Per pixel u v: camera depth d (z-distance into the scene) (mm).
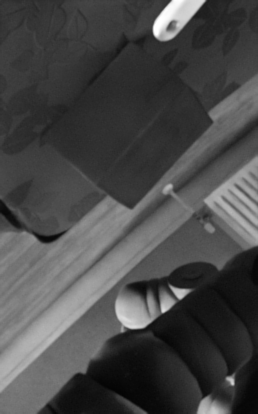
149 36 290
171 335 99
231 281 104
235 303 103
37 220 354
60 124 292
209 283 106
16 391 1937
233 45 349
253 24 344
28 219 346
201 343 100
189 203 1984
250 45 362
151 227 1982
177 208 1985
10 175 302
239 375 118
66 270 1869
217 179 1991
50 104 280
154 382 95
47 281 1832
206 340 100
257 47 370
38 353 1946
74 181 350
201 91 369
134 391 94
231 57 359
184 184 1995
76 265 1892
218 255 1951
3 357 1950
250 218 1820
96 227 1799
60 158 322
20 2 214
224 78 375
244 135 2015
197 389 100
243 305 103
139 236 1980
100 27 260
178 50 317
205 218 1886
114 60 284
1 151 282
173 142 305
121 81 282
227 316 102
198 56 335
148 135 284
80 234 1762
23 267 1666
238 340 103
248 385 112
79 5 238
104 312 1956
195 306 102
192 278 147
